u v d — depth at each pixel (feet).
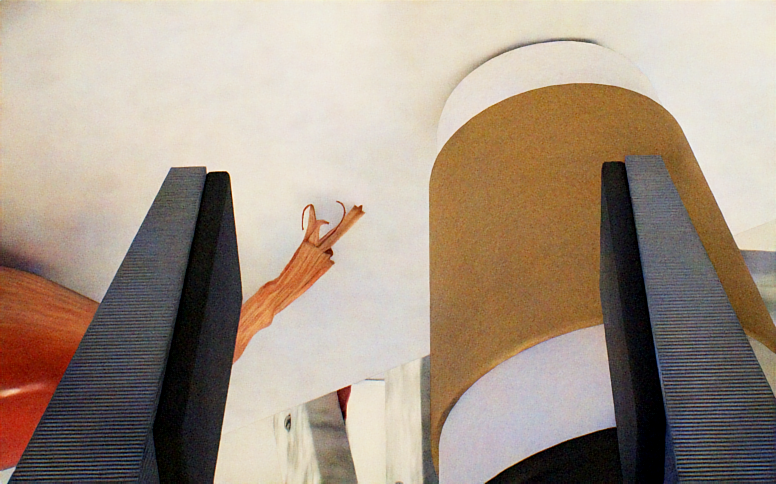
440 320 0.965
